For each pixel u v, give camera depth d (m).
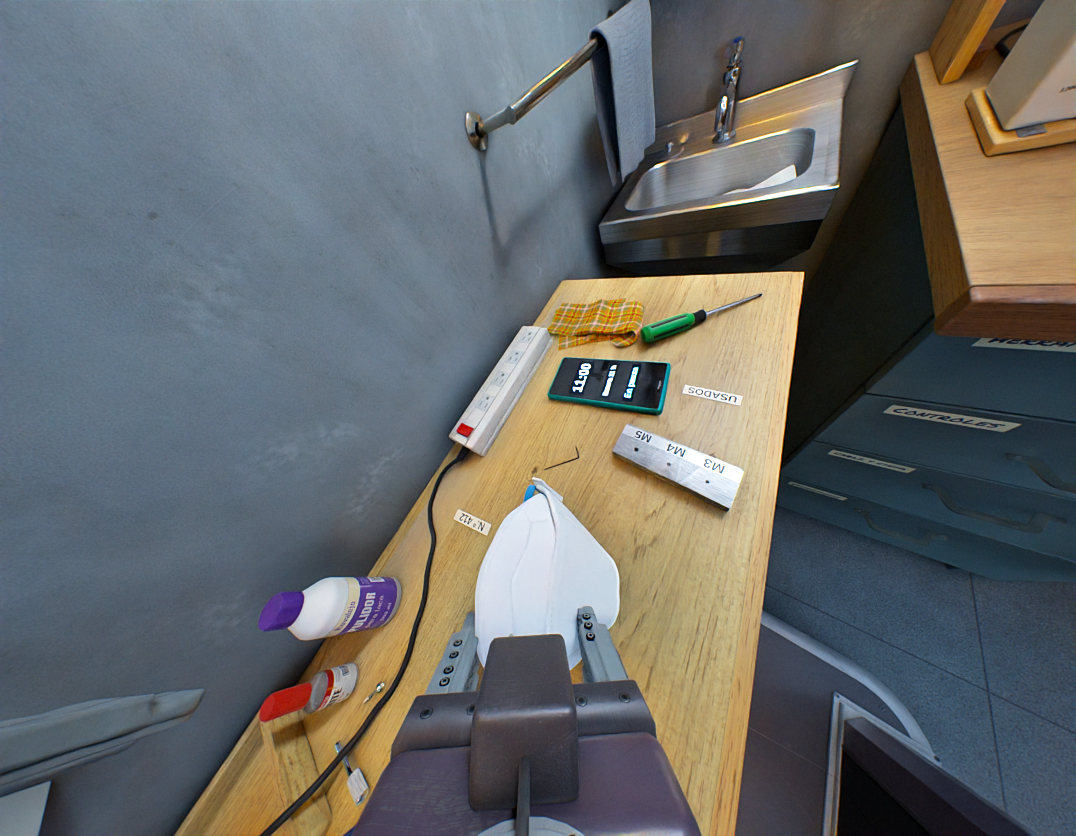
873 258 0.431
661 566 0.234
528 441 0.364
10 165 0.134
